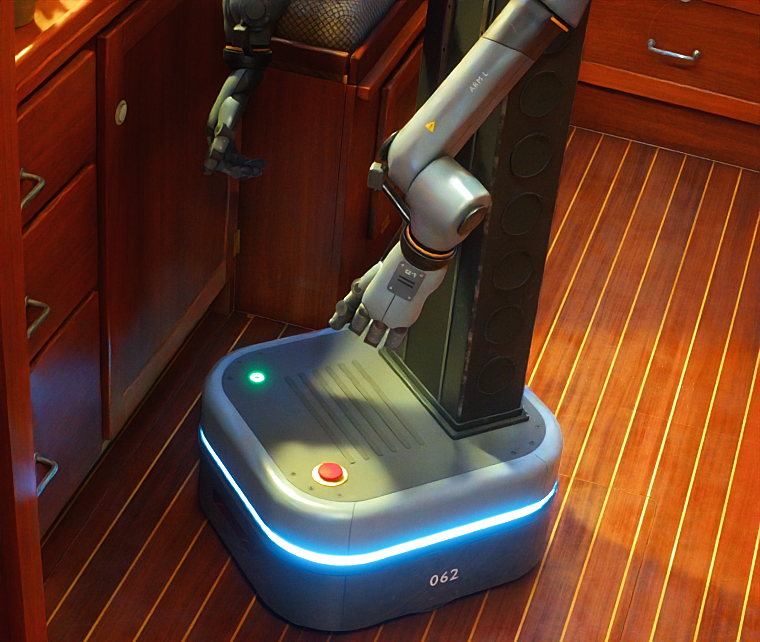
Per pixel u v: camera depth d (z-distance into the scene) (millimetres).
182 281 2583
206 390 2357
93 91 2019
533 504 2388
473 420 2360
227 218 2710
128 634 2310
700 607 2548
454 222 1819
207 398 2348
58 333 2132
